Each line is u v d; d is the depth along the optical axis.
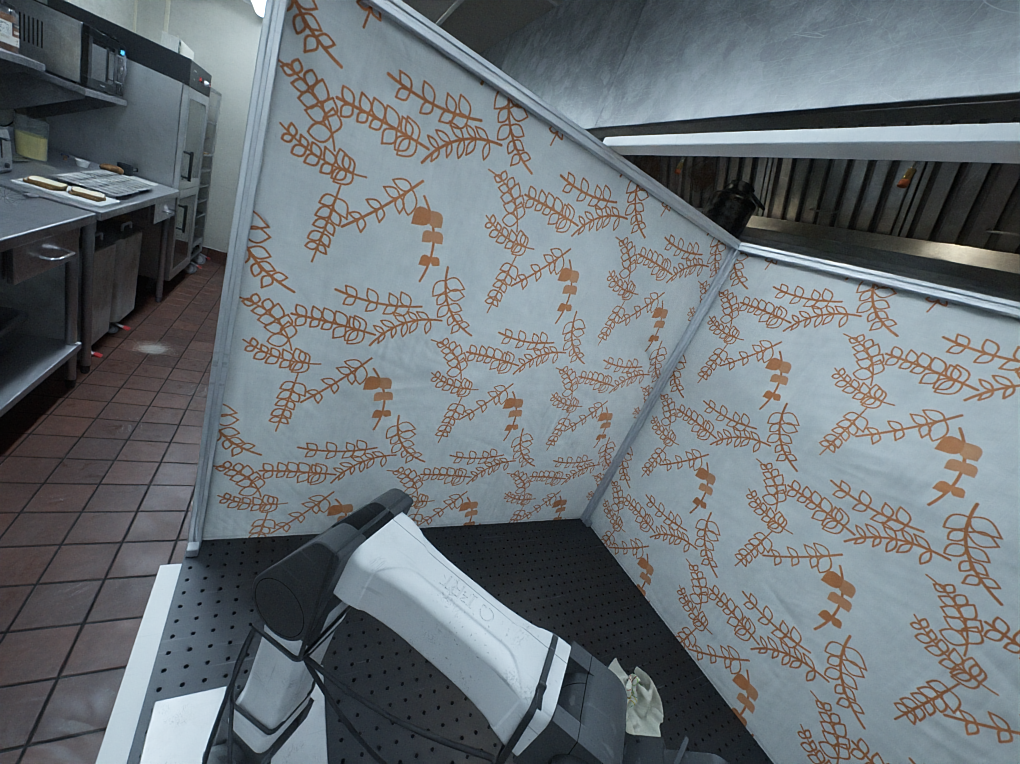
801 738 0.740
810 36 0.831
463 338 0.778
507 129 0.632
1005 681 0.557
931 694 0.614
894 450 0.697
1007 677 0.556
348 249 0.613
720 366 0.990
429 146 0.595
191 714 0.503
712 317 1.029
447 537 0.983
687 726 0.772
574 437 1.076
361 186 0.581
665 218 0.859
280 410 0.684
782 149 0.457
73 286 1.790
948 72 0.634
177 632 0.590
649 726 0.730
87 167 2.440
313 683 0.434
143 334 2.637
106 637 1.152
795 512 0.808
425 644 0.290
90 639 1.134
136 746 0.470
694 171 2.105
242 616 0.645
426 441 0.858
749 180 1.859
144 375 2.269
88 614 1.185
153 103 2.686
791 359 0.859
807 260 0.849
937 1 0.659
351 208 0.588
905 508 0.674
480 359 0.819
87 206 1.797
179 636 0.586
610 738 0.259
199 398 2.277
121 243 2.296
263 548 0.766
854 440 0.747
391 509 0.333
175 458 1.832
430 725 0.610
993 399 0.610
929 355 0.679
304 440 0.731
